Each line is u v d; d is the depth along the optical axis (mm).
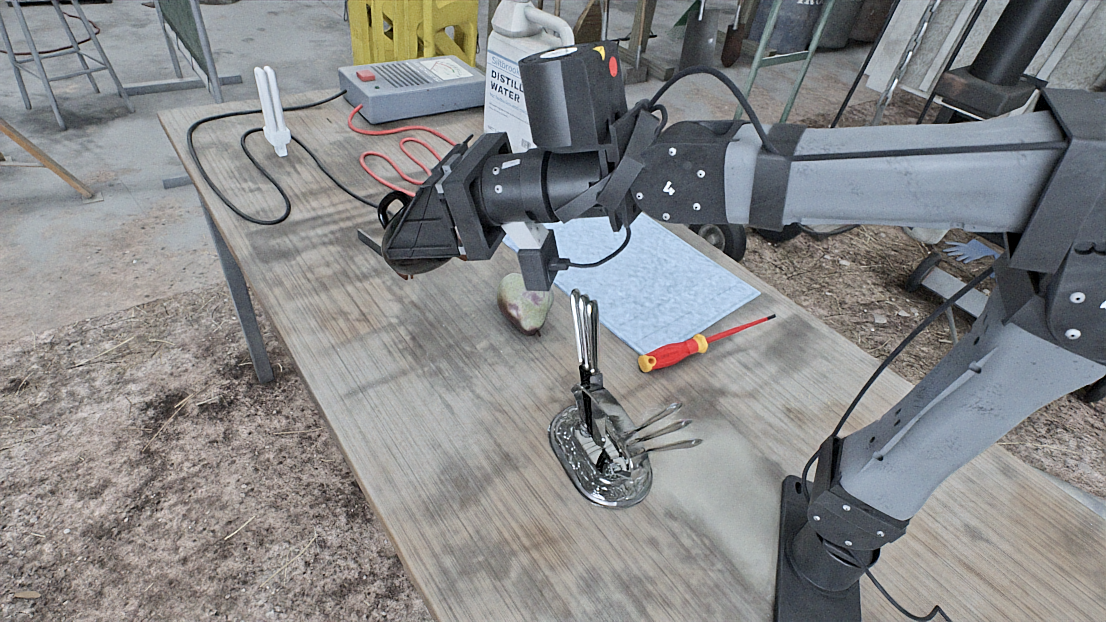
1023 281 334
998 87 1149
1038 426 1831
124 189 2156
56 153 2277
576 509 584
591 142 397
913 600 557
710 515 597
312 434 1476
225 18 3642
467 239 457
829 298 2207
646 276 887
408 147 1110
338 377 672
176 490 1322
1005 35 1122
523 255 488
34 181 2123
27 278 1755
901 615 545
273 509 1317
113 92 2717
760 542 581
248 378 1582
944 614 538
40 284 1743
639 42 3553
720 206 386
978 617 553
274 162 1008
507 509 575
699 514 598
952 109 2802
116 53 3046
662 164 389
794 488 623
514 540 552
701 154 372
